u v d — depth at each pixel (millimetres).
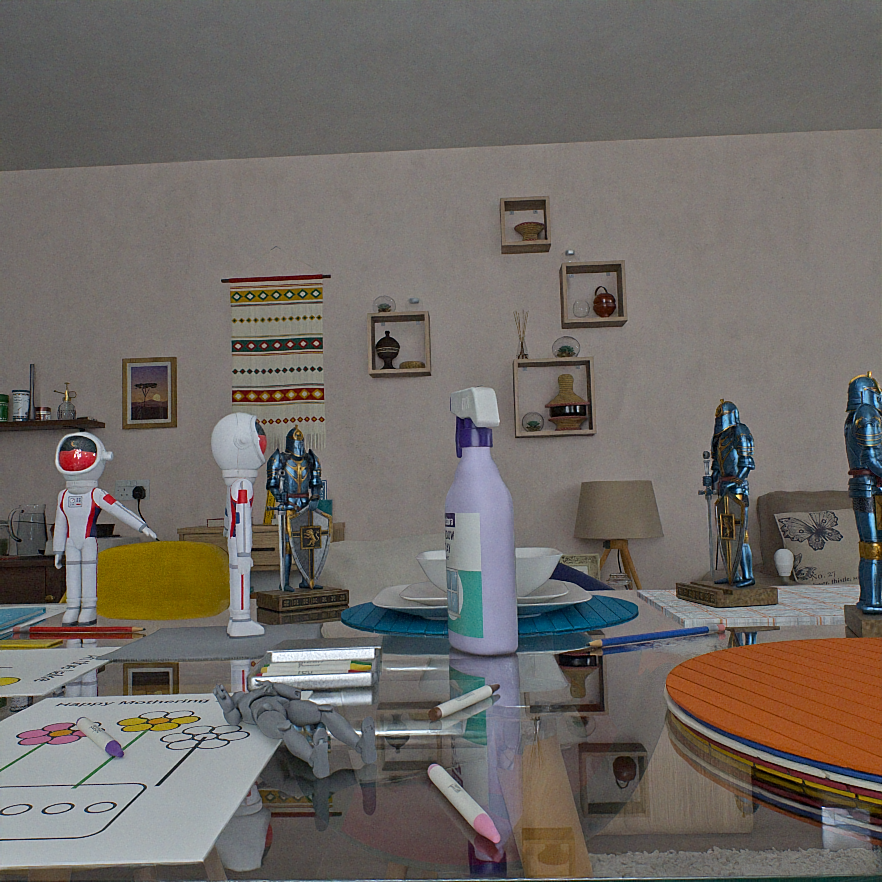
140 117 3065
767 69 2847
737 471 1039
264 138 3274
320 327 3379
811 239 3321
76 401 3419
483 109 3085
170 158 3434
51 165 3464
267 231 3432
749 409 3284
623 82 2912
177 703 599
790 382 3284
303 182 3440
